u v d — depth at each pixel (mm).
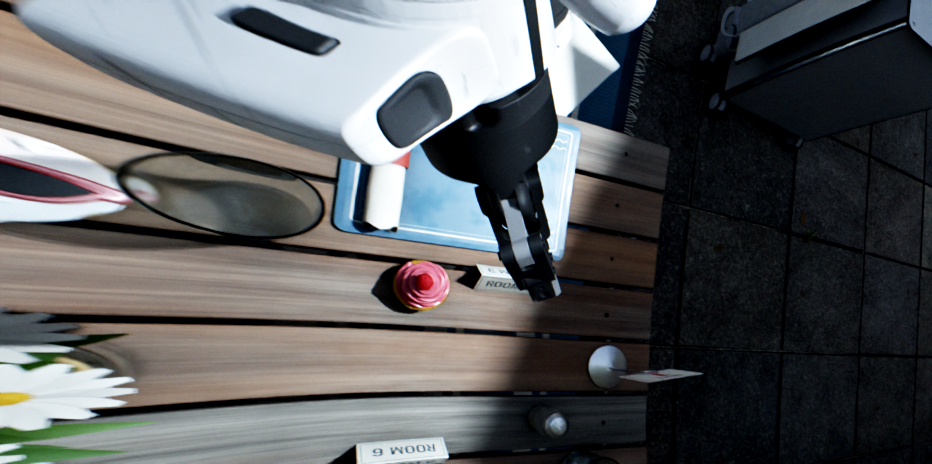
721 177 1860
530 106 233
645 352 872
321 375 511
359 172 530
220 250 468
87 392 314
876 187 2582
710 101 1781
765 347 2036
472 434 638
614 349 821
